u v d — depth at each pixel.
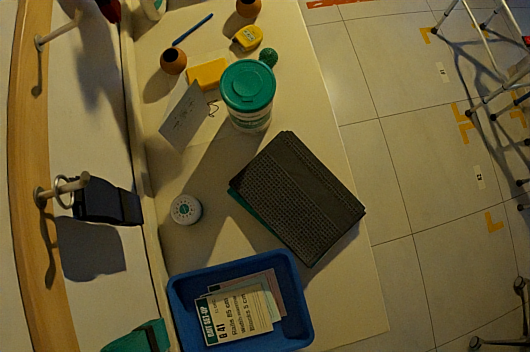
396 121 1.675
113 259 0.531
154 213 0.756
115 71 0.740
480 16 1.834
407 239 1.551
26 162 0.326
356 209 0.744
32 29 0.367
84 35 0.582
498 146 1.649
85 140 0.526
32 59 0.364
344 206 0.745
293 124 0.815
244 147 0.803
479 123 1.676
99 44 0.659
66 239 0.402
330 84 1.717
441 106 1.695
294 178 0.759
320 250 0.725
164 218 0.768
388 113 1.684
